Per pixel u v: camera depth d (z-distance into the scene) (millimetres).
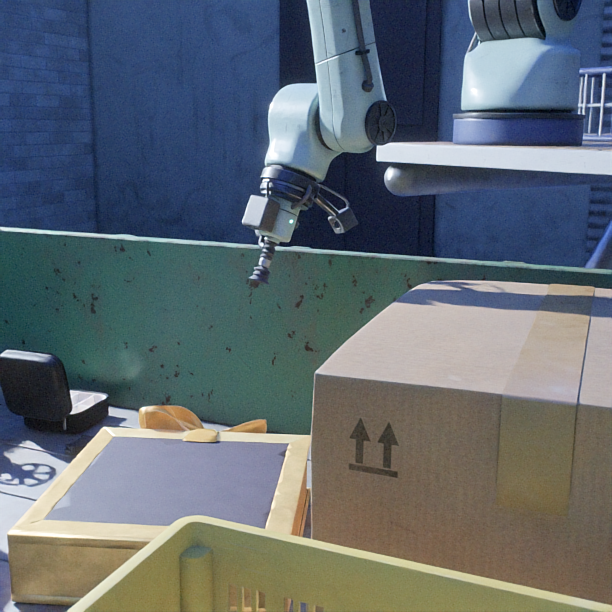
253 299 1145
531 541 559
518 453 550
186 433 980
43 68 5635
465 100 1068
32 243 1286
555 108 1016
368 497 601
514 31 1030
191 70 5763
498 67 1033
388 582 506
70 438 1149
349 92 849
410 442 580
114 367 1266
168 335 1214
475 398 557
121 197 6196
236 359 1175
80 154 6077
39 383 1105
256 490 829
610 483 533
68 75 5880
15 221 5507
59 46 5767
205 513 780
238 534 545
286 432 1164
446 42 5028
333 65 847
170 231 6077
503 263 1007
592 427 532
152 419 1014
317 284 1102
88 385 1293
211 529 554
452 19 4989
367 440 593
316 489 618
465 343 675
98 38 6020
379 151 1164
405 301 834
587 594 552
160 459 904
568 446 537
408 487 587
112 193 6222
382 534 602
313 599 531
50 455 1090
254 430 990
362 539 610
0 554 833
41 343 1316
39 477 1022
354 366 614
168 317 1208
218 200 5867
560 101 1016
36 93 5592
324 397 601
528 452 548
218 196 5861
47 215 5797
